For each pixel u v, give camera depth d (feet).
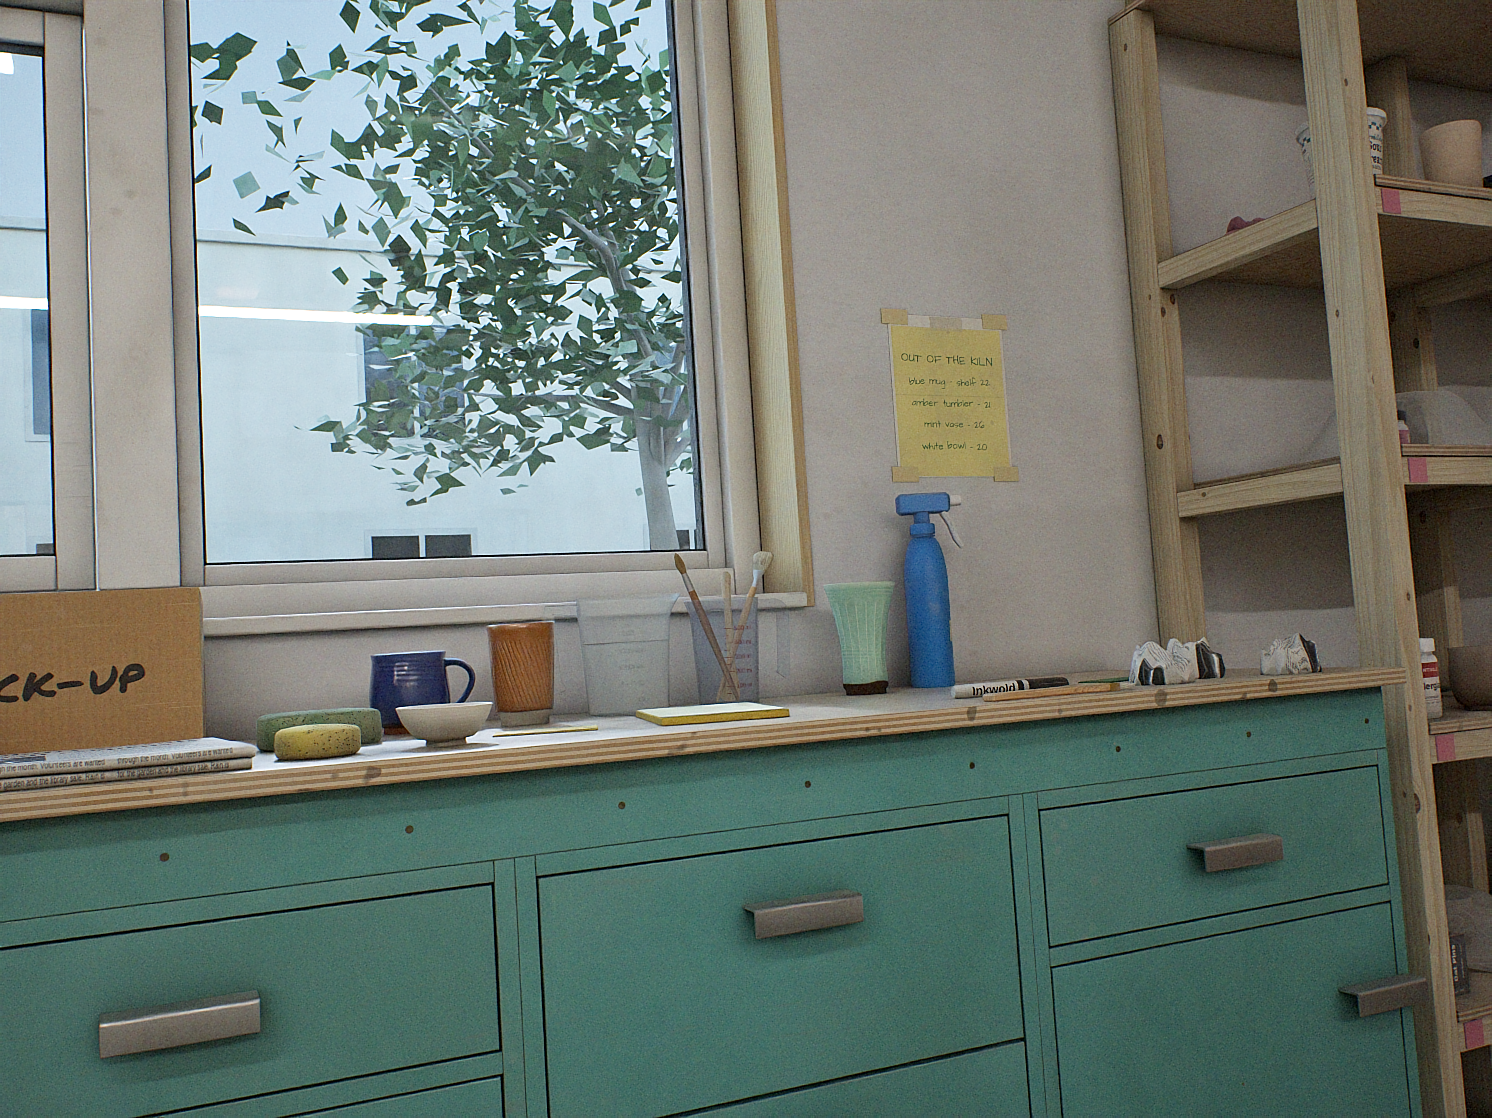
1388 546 5.554
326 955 3.464
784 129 6.177
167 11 5.548
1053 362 6.706
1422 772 5.504
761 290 6.292
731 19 6.525
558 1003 3.706
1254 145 7.437
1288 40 7.374
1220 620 7.008
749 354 6.572
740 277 6.452
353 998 3.482
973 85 6.658
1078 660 6.597
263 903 3.412
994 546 6.451
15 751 3.893
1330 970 4.911
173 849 3.337
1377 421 5.590
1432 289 7.445
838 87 6.323
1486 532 7.943
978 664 6.349
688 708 4.696
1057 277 6.767
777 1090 3.955
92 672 3.986
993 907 4.328
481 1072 3.601
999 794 4.378
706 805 3.944
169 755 3.333
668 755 3.814
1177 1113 4.559
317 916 3.464
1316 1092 4.828
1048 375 6.685
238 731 4.953
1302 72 7.652
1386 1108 4.964
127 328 5.286
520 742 3.817
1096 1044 4.446
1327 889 4.943
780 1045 3.972
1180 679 4.823
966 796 4.324
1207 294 7.185
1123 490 6.817
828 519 6.082
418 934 3.566
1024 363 6.629
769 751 4.046
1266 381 7.307
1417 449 5.663
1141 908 4.577
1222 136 7.341
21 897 3.190
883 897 4.163
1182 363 6.778
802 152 6.206
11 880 3.184
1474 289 7.218
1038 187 6.770
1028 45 6.829
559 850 3.747
